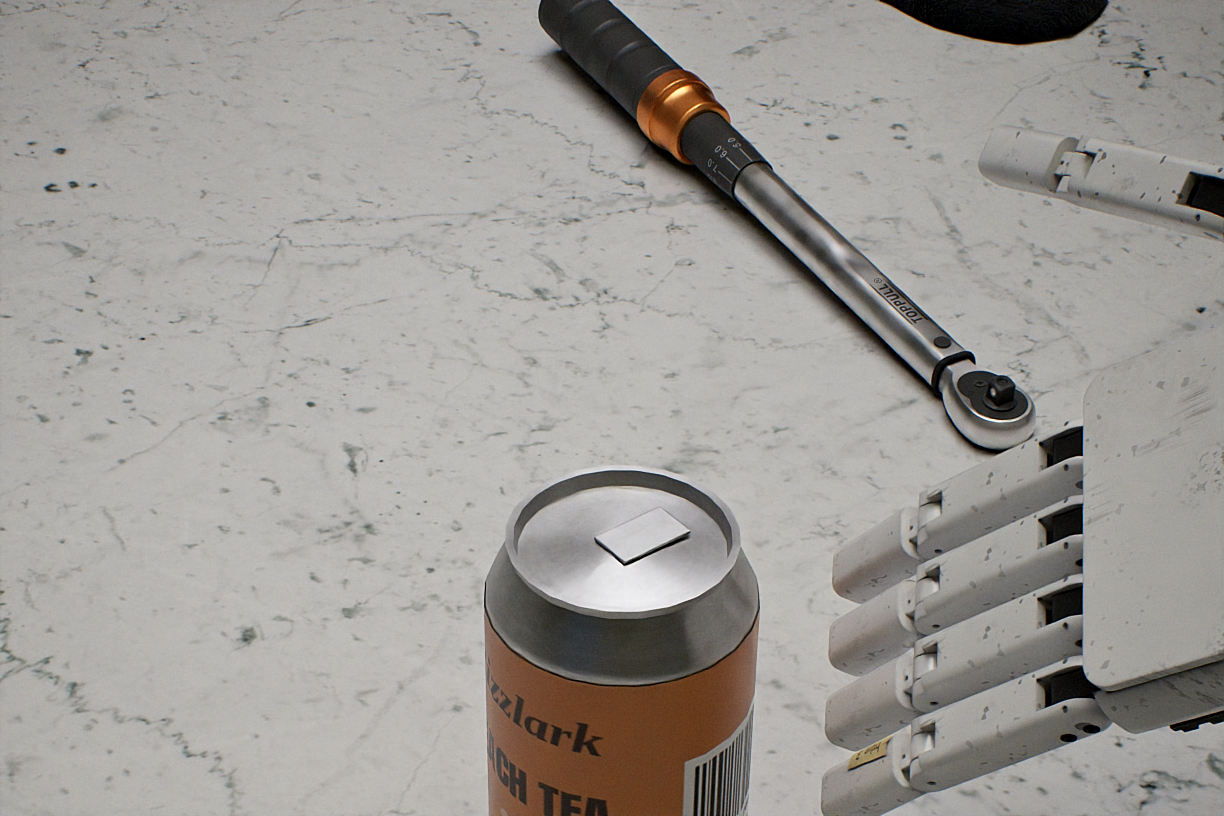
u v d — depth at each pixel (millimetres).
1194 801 756
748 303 946
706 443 884
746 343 927
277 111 1048
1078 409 898
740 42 1089
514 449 882
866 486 866
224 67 1075
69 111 1049
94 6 1114
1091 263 965
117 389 908
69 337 932
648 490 669
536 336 931
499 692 661
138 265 966
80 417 896
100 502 861
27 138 1033
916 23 1100
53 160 1021
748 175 973
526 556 650
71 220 989
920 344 900
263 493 865
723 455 879
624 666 634
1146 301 946
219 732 779
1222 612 556
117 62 1078
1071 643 600
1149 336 930
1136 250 971
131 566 837
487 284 956
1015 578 618
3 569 836
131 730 780
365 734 778
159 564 838
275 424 893
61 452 882
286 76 1069
